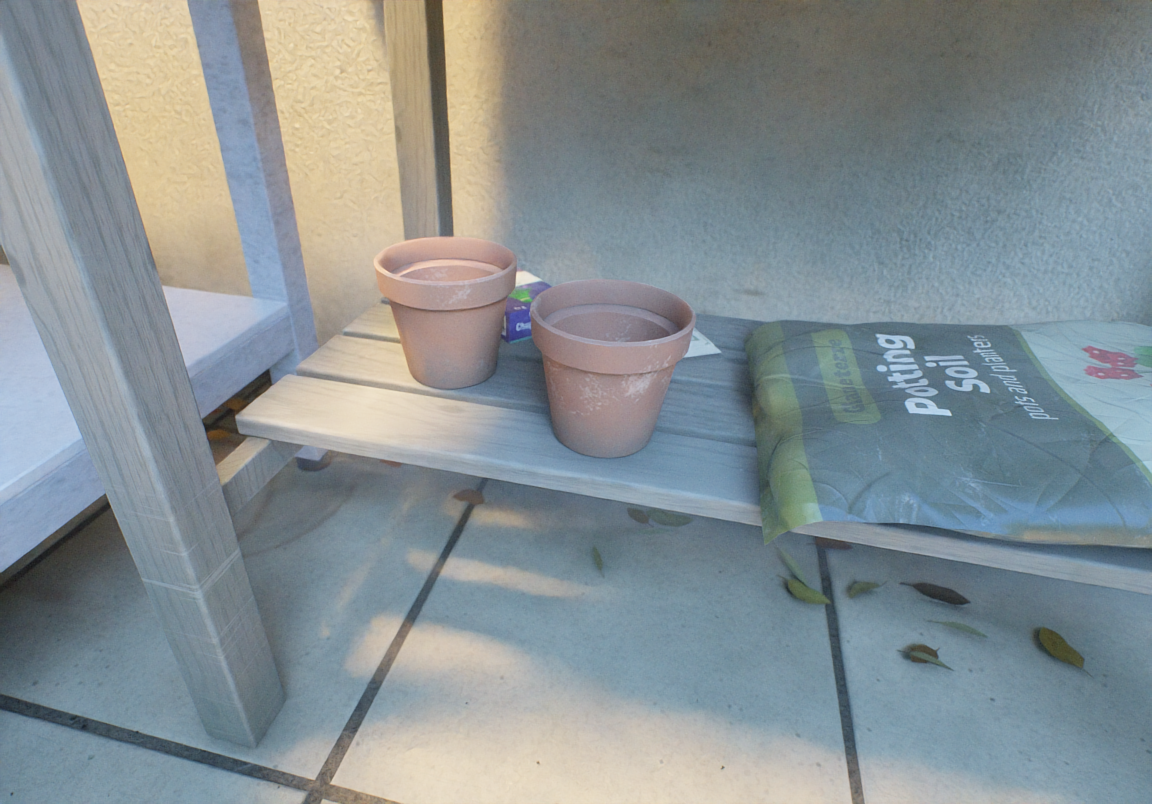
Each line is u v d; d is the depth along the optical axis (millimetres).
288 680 578
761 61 677
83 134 304
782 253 769
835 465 396
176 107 851
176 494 396
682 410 532
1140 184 656
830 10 642
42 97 283
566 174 780
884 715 571
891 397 444
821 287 779
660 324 482
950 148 678
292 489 801
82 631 613
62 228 303
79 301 324
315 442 495
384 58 761
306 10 754
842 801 507
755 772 524
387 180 835
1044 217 690
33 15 275
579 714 562
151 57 825
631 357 407
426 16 623
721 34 673
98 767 507
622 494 453
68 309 328
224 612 458
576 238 817
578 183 782
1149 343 496
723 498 438
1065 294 722
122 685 568
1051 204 682
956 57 638
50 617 625
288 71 794
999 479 377
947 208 706
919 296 758
